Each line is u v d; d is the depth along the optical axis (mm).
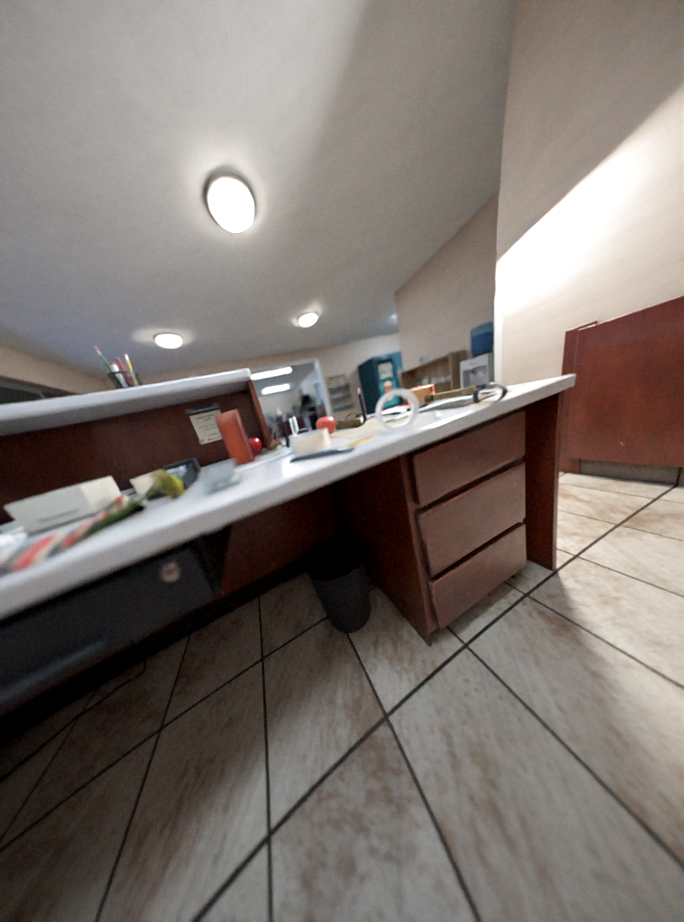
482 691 575
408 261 2840
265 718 638
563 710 527
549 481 733
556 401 655
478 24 1217
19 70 1010
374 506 714
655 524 927
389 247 2468
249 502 333
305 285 2706
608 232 1066
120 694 827
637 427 1114
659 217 972
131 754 663
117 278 1952
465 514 589
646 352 1035
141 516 368
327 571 935
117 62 1018
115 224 1546
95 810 594
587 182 1084
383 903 403
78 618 279
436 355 3266
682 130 918
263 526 1024
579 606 704
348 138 1419
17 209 1397
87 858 539
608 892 384
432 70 1287
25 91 1050
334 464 379
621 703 525
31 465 709
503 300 1436
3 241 1544
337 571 954
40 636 269
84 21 943
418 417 620
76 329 2493
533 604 734
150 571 299
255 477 425
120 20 950
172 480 418
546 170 1173
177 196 1464
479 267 2484
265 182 1508
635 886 386
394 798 474
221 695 721
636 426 1116
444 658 653
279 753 569
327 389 5610
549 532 785
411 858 424
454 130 1580
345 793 493
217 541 427
